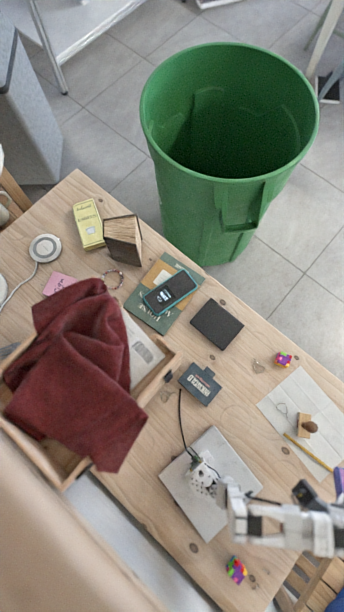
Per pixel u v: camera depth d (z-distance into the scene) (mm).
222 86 1288
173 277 890
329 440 794
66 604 145
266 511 513
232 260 1680
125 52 2189
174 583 665
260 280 1708
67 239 951
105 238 792
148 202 1844
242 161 1594
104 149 1950
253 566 717
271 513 512
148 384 643
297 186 1884
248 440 793
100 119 2018
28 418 581
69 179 1013
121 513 748
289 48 2213
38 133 1589
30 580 148
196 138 1507
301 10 2326
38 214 975
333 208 1842
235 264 1734
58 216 974
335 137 1991
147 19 2286
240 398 823
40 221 968
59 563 150
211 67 1212
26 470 177
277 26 2276
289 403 819
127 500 753
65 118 2018
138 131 1993
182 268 910
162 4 2333
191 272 906
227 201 1084
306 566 1223
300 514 507
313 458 782
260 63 1168
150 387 588
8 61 1306
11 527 154
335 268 1732
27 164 1694
